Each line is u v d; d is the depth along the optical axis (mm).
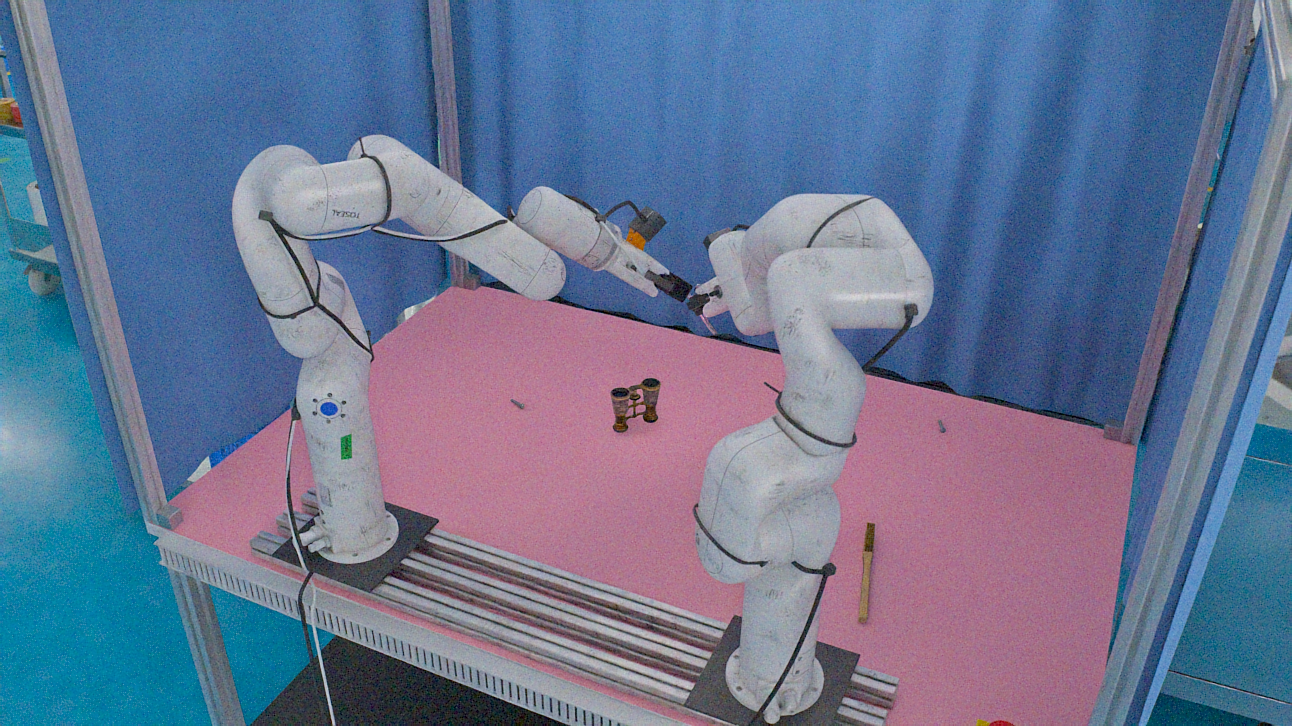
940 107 1901
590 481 1875
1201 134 1682
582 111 2185
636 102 2133
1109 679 1125
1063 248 1906
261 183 1382
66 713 2434
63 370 3685
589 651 1502
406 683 2227
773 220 1239
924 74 1878
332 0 1932
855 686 1461
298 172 1327
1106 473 1895
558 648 1506
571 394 2104
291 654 2602
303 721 2139
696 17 2000
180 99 1680
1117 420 2002
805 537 1271
